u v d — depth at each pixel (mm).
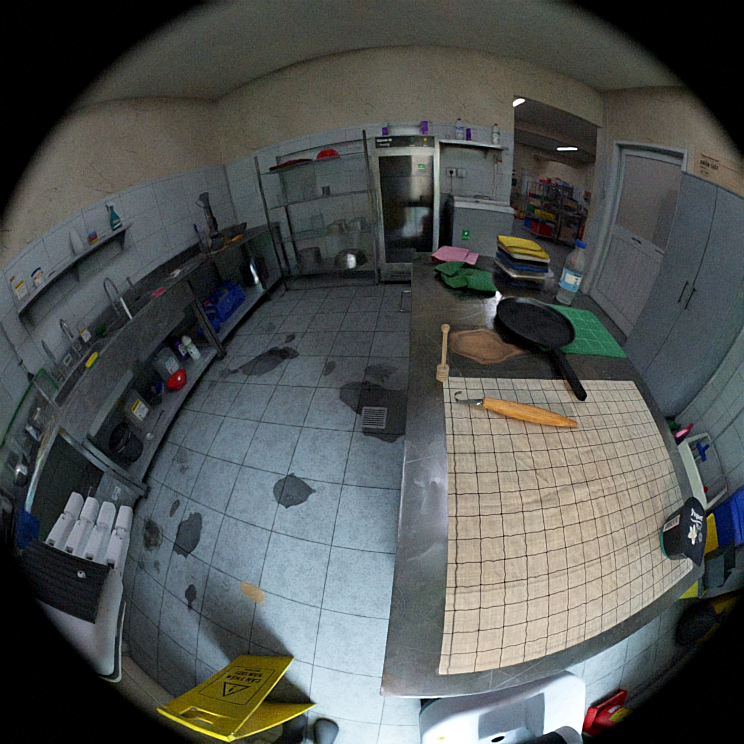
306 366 1644
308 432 1266
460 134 1461
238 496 990
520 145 4580
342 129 1603
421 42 689
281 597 659
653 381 1026
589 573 159
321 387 1497
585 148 2481
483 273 647
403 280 2543
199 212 1708
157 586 518
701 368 601
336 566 782
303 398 1440
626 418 308
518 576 186
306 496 1010
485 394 382
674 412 919
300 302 2347
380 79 1135
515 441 316
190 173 1352
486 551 217
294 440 1232
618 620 88
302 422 1314
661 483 202
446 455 314
